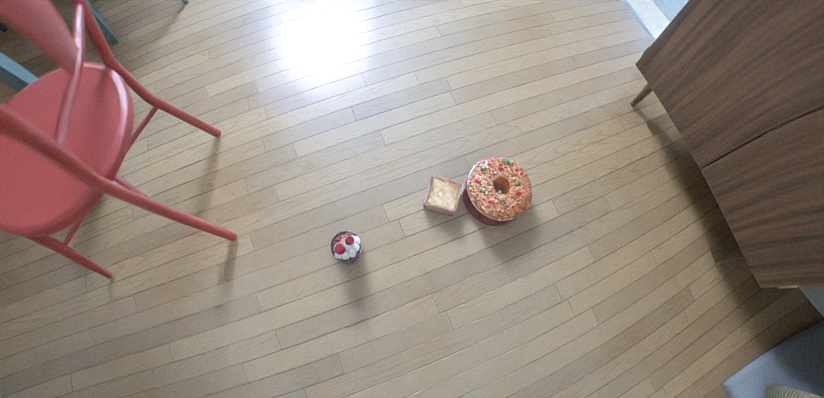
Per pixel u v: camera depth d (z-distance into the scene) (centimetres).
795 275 69.8
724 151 80.1
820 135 58.7
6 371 83.9
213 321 92.4
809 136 60.2
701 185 108.6
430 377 89.2
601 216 104.4
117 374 85.6
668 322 93.2
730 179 80.6
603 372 89.0
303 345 91.2
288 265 98.1
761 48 62.9
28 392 82.3
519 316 94.5
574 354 90.9
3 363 84.6
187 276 96.2
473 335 92.9
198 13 129.2
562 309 95.1
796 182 64.5
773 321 92.5
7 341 86.7
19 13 35.7
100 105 63.0
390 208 104.1
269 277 96.9
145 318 91.5
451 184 102.1
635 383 87.5
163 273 96.1
